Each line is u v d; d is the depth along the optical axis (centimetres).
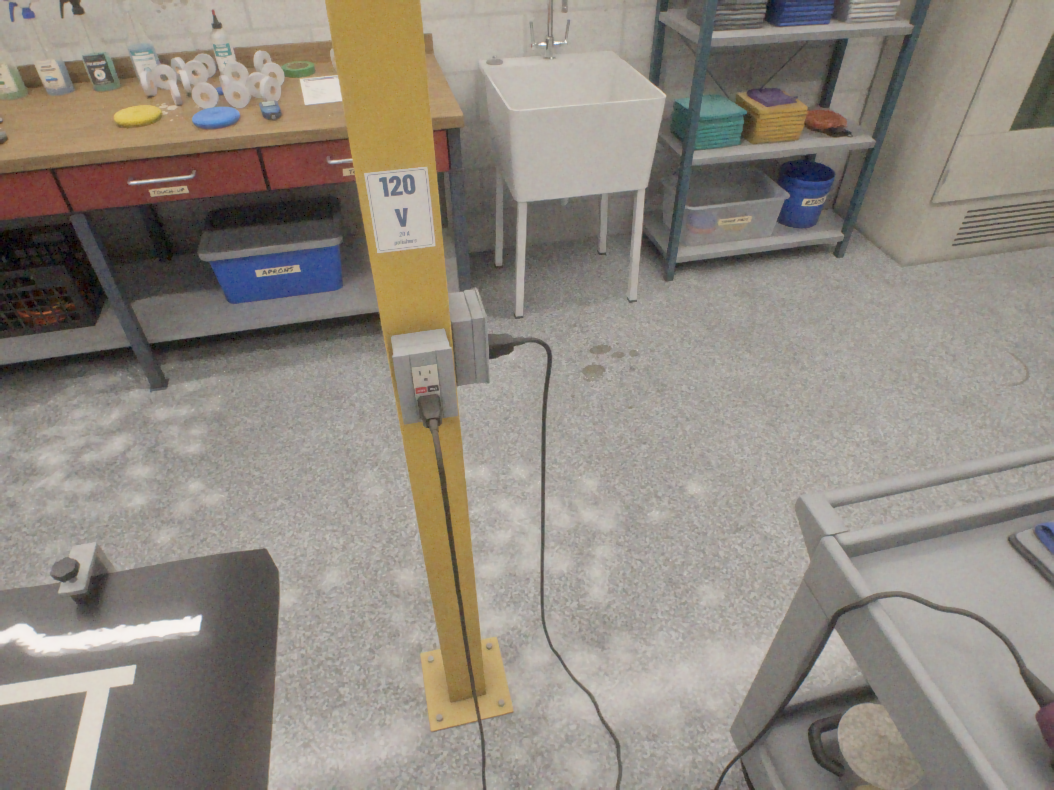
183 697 79.3
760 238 307.7
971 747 75.5
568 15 263.7
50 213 199.5
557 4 260.1
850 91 313.5
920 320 280.3
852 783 124.3
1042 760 78.0
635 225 265.9
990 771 73.5
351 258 282.1
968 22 256.6
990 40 248.9
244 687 81.6
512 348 100.1
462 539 121.5
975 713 82.2
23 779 71.0
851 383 250.6
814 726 131.1
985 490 211.8
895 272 308.4
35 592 87.2
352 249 287.6
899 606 93.3
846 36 247.8
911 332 274.1
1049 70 327.6
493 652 171.9
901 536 98.9
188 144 195.0
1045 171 291.1
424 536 118.4
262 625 88.2
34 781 71.0
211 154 199.7
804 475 217.0
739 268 311.1
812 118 288.8
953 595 94.5
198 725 77.3
